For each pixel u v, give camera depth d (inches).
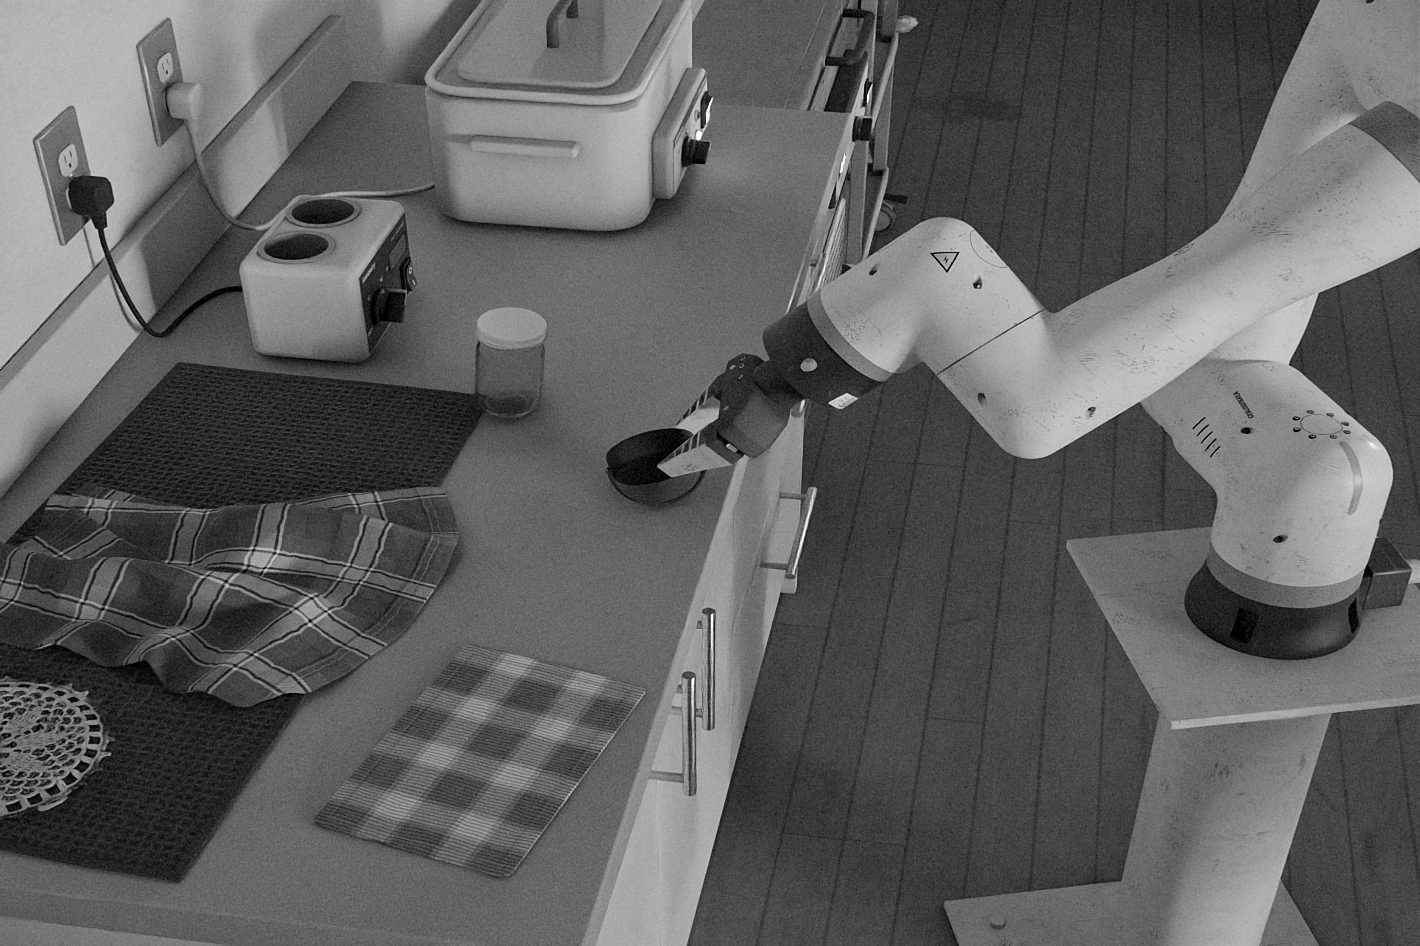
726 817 103.33
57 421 73.81
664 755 74.81
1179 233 156.67
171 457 72.40
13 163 69.87
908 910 98.01
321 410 75.00
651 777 70.60
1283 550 70.33
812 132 95.50
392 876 55.46
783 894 98.89
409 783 58.37
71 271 75.17
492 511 69.82
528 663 62.85
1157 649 73.74
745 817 103.33
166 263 81.42
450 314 81.17
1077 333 62.71
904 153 168.60
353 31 102.05
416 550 66.62
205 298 81.91
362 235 76.94
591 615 65.02
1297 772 78.23
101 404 75.56
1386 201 60.71
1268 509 69.58
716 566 82.44
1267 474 69.20
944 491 127.58
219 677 60.99
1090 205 160.65
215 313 81.24
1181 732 78.20
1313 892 98.99
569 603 65.54
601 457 72.60
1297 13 194.49
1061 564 121.20
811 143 94.50
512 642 63.88
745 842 101.85
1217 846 80.71
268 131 90.35
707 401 69.66
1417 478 128.77
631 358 78.32
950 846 101.61
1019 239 155.85
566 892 54.96
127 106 77.99
